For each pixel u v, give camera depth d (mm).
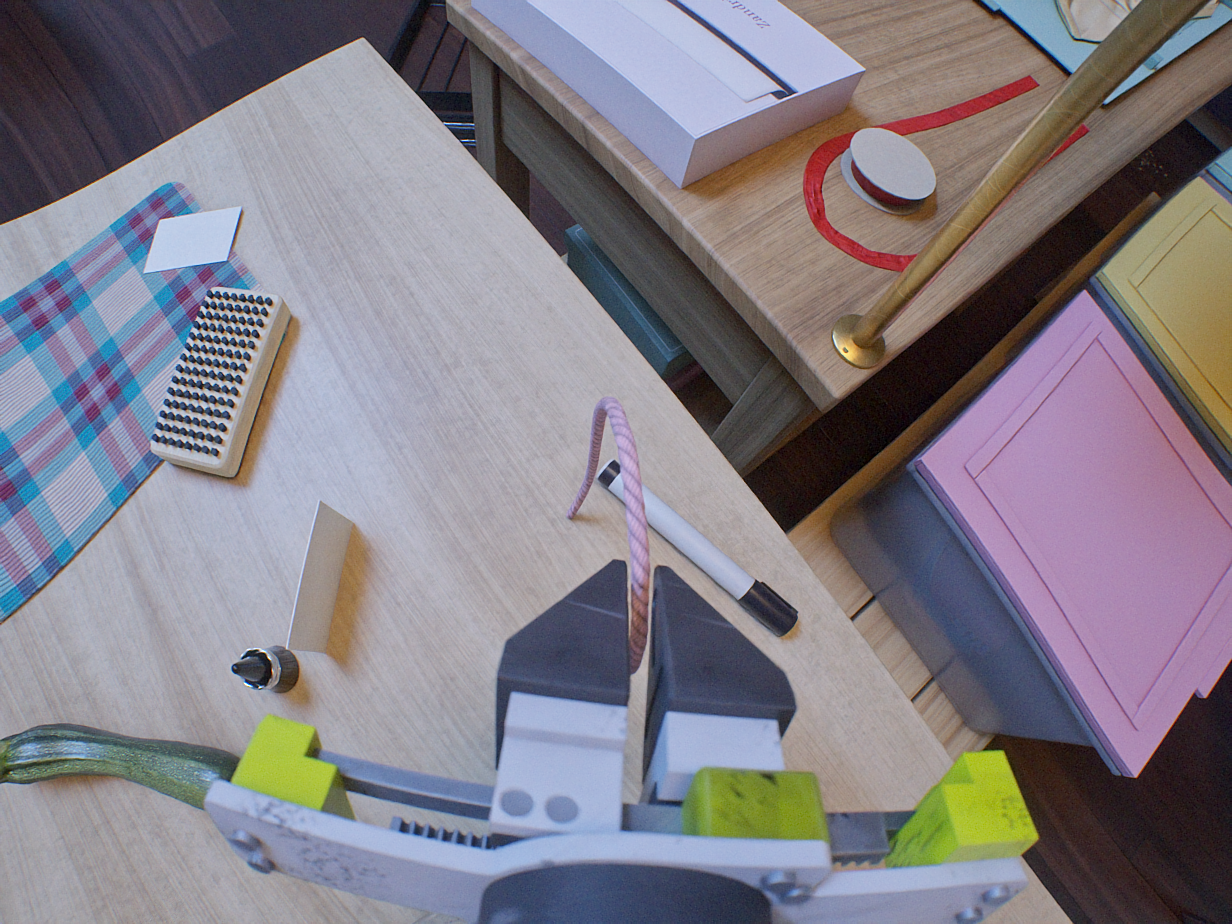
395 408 392
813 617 385
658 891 85
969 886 99
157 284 393
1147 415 550
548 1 397
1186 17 154
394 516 373
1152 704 457
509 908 87
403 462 383
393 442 386
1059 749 1091
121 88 1294
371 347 401
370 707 341
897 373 1279
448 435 391
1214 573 508
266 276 407
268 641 343
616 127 424
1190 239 646
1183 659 473
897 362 1286
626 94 389
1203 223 659
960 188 455
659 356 797
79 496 344
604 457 398
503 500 384
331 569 344
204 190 423
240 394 355
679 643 139
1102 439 531
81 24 1337
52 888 283
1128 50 164
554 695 121
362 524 370
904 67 496
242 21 1401
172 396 349
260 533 360
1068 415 532
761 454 557
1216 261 641
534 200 1296
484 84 542
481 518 379
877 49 499
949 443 505
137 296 388
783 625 365
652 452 403
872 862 108
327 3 1447
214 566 350
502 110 563
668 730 118
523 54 441
